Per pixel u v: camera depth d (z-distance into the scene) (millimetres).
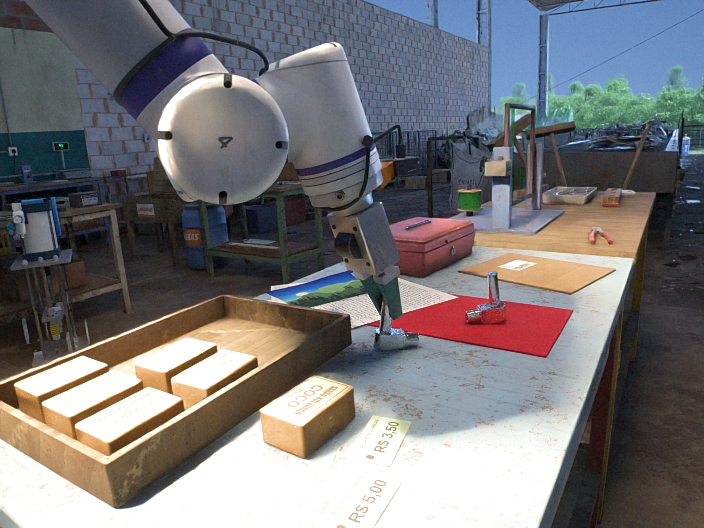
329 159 553
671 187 3632
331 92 531
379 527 371
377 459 449
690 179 9505
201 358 597
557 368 604
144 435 426
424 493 404
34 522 386
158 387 561
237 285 3862
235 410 514
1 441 502
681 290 3194
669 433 1716
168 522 384
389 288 643
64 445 421
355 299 895
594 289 888
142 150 6605
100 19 355
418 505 391
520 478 415
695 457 1577
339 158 553
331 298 904
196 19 7114
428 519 376
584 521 1023
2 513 404
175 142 364
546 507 383
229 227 6072
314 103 529
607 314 767
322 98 530
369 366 639
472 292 910
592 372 588
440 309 823
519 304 826
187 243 4367
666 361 2248
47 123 5544
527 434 475
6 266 3370
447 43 14510
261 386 547
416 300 872
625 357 1794
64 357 598
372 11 10993
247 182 385
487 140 7553
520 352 650
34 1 356
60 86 5622
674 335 2519
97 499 412
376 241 612
